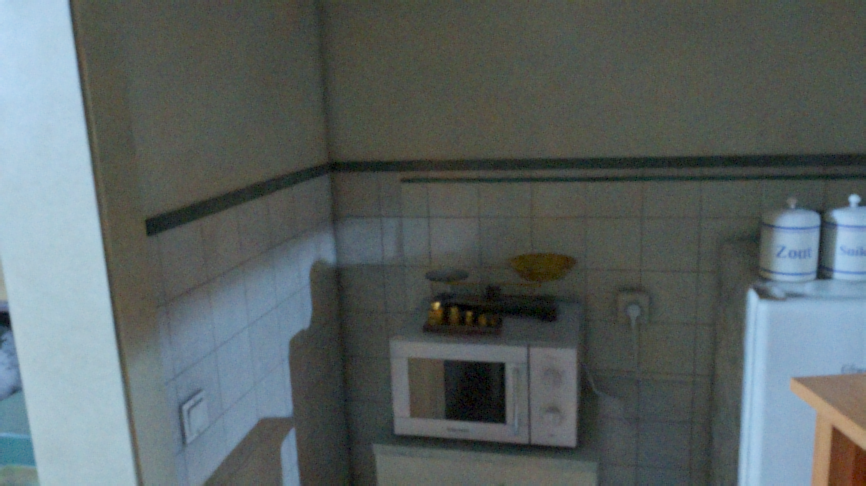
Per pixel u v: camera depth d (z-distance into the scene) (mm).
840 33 1759
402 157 2084
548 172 1996
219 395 1539
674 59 1859
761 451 1435
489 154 2023
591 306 2042
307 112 1980
